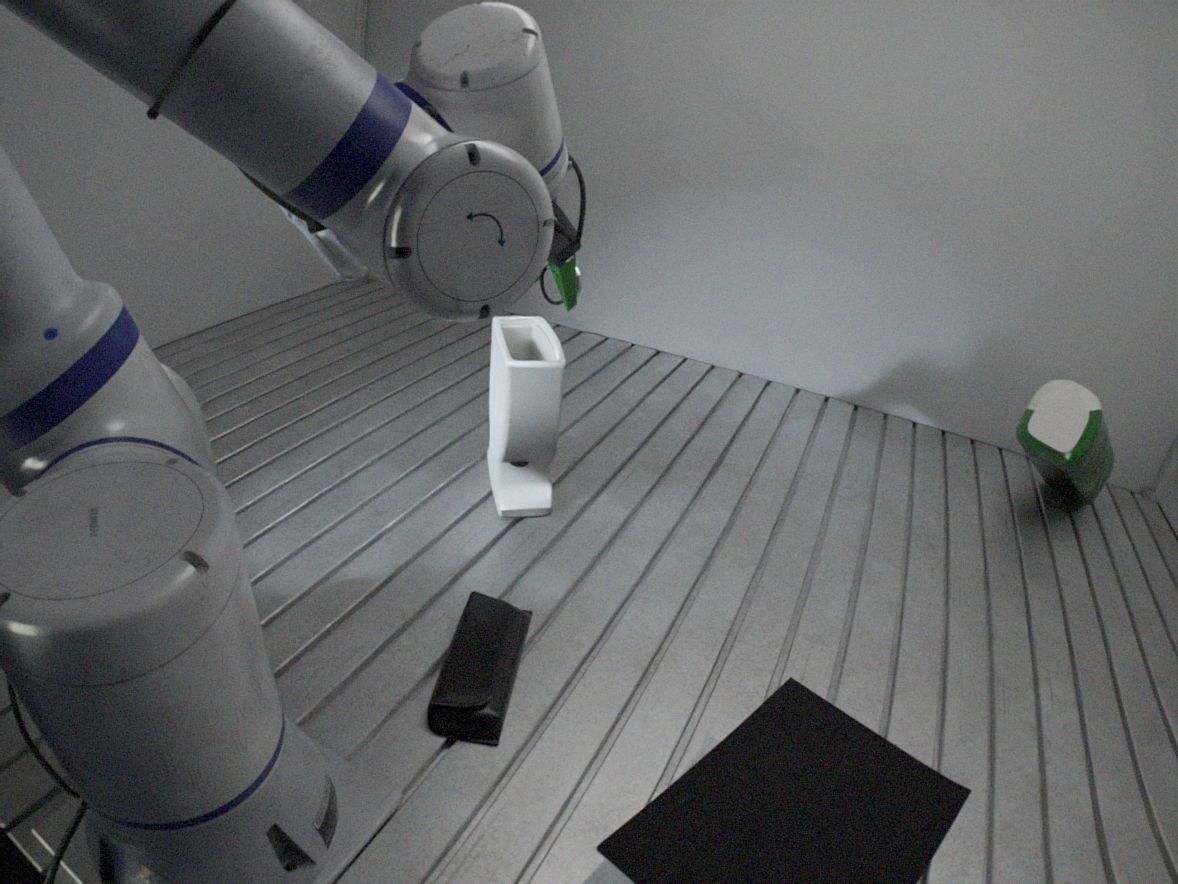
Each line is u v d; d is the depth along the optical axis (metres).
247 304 1.414
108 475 0.349
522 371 0.762
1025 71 0.917
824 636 0.715
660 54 1.183
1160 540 0.934
